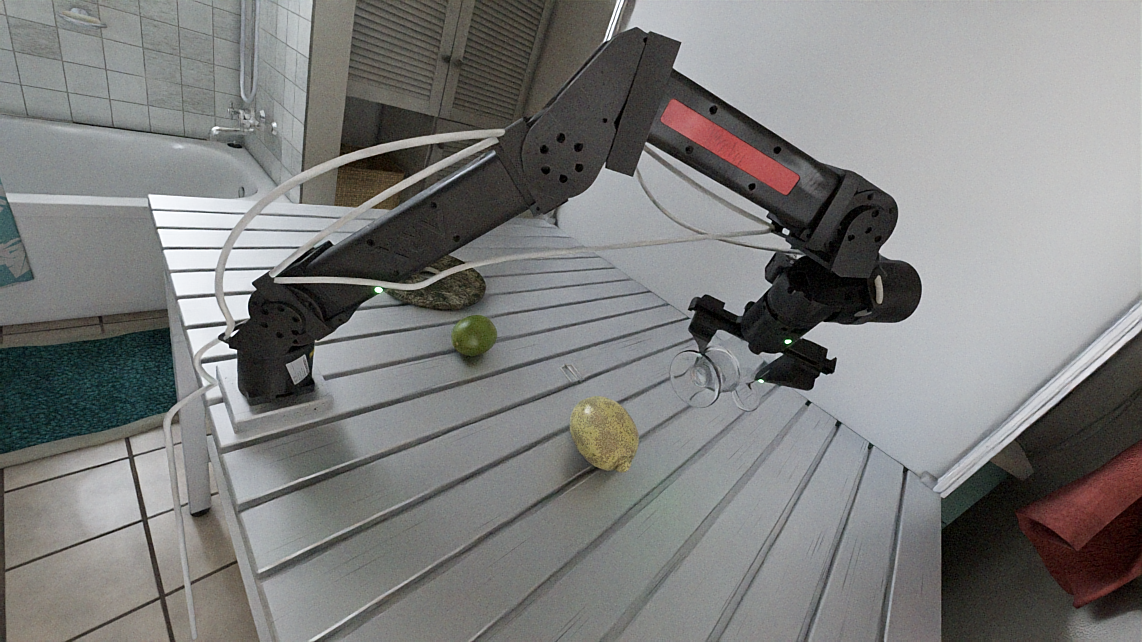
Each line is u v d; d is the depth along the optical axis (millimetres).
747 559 449
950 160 666
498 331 659
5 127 1408
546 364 628
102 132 1577
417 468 403
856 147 748
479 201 310
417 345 560
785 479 593
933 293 698
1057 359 611
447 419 468
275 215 729
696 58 927
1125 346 1066
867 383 776
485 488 410
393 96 1794
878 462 729
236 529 793
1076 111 573
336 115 1493
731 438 634
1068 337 601
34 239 1143
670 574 414
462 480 420
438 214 312
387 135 2297
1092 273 580
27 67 1408
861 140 742
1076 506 601
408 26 1687
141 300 1396
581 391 602
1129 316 550
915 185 699
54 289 1228
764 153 304
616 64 257
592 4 1950
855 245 332
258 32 1467
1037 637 730
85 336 1260
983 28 625
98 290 1302
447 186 304
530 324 713
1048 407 609
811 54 779
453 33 1823
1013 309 636
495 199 310
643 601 381
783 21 804
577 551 389
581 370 648
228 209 685
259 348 345
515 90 2215
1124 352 1058
